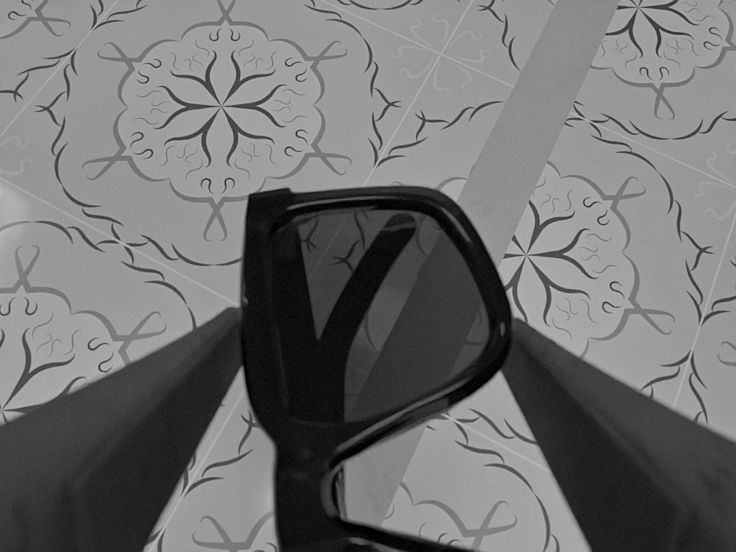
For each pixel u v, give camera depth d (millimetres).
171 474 66
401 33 297
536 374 82
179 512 218
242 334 92
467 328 93
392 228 110
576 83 291
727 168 279
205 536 216
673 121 286
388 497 223
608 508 57
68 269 248
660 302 255
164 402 63
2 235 252
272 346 91
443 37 298
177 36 291
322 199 115
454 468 228
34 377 232
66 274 247
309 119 278
